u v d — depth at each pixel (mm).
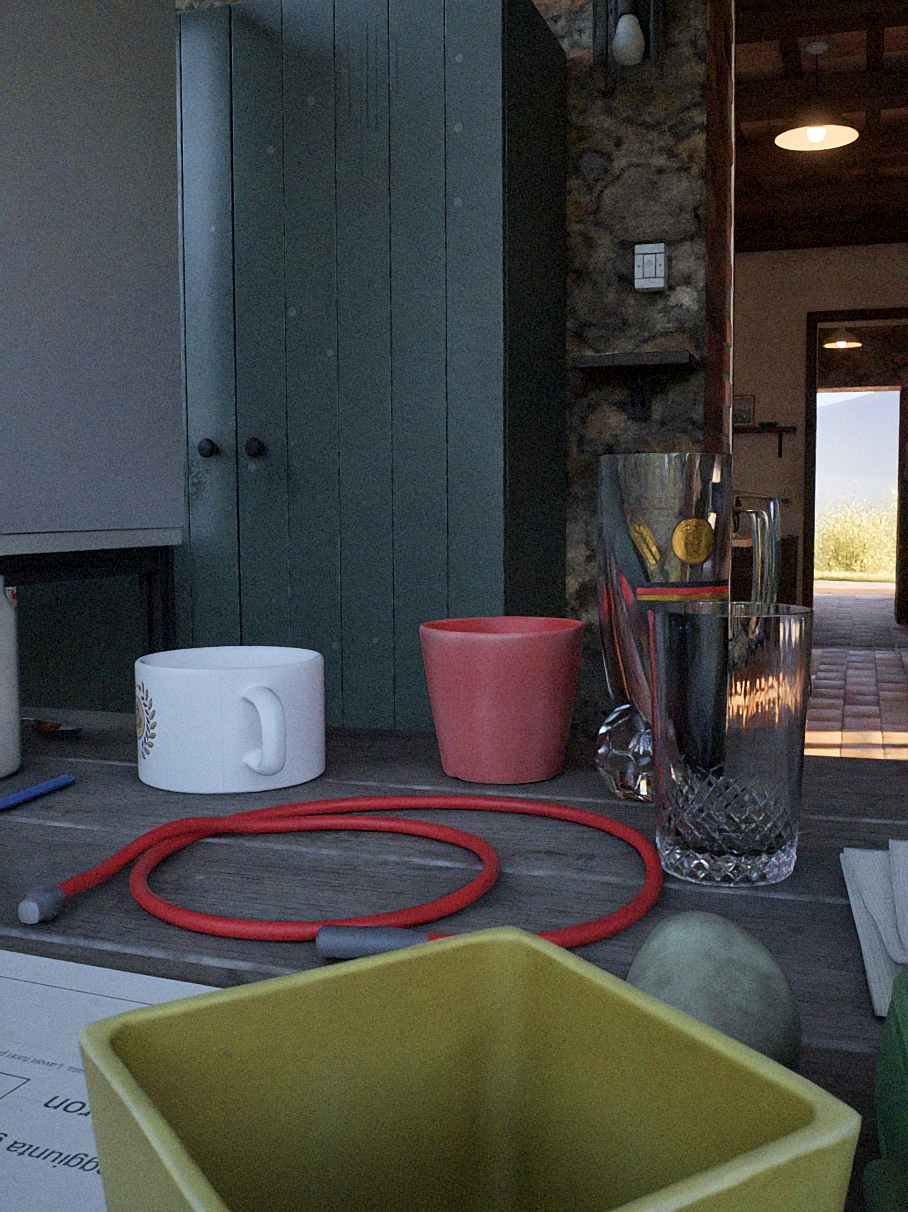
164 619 1994
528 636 700
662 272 2188
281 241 2015
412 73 1914
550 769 733
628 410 2265
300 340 2019
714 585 661
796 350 7330
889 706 5334
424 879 543
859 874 512
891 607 10437
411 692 2009
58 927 480
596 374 2306
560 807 641
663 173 2232
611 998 201
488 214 1893
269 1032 201
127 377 1848
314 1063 206
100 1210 278
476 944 223
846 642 7816
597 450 2323
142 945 461
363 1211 211
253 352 2050
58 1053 360
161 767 711
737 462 7508
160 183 1917
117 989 409
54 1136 311
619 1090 199
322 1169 207
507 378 1928
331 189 1977
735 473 7518
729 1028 302
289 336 2025
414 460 1971
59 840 607
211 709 698
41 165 1637
